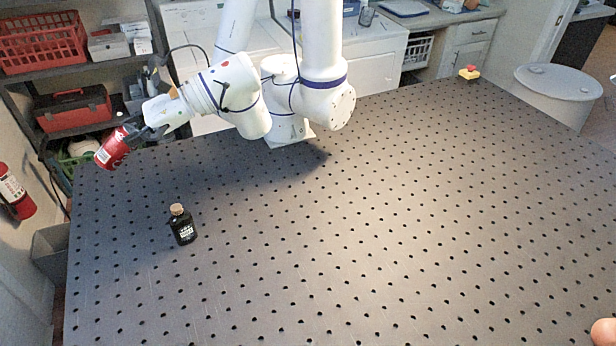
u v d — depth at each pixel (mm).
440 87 1698
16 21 1981
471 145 1356
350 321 849
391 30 2117
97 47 1885
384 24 2194
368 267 960
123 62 1968
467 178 1218
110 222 1089
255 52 1885
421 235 1038
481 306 871
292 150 1345
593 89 1950
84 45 1966
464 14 2345
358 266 963
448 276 936
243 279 937
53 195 2213
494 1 2518
